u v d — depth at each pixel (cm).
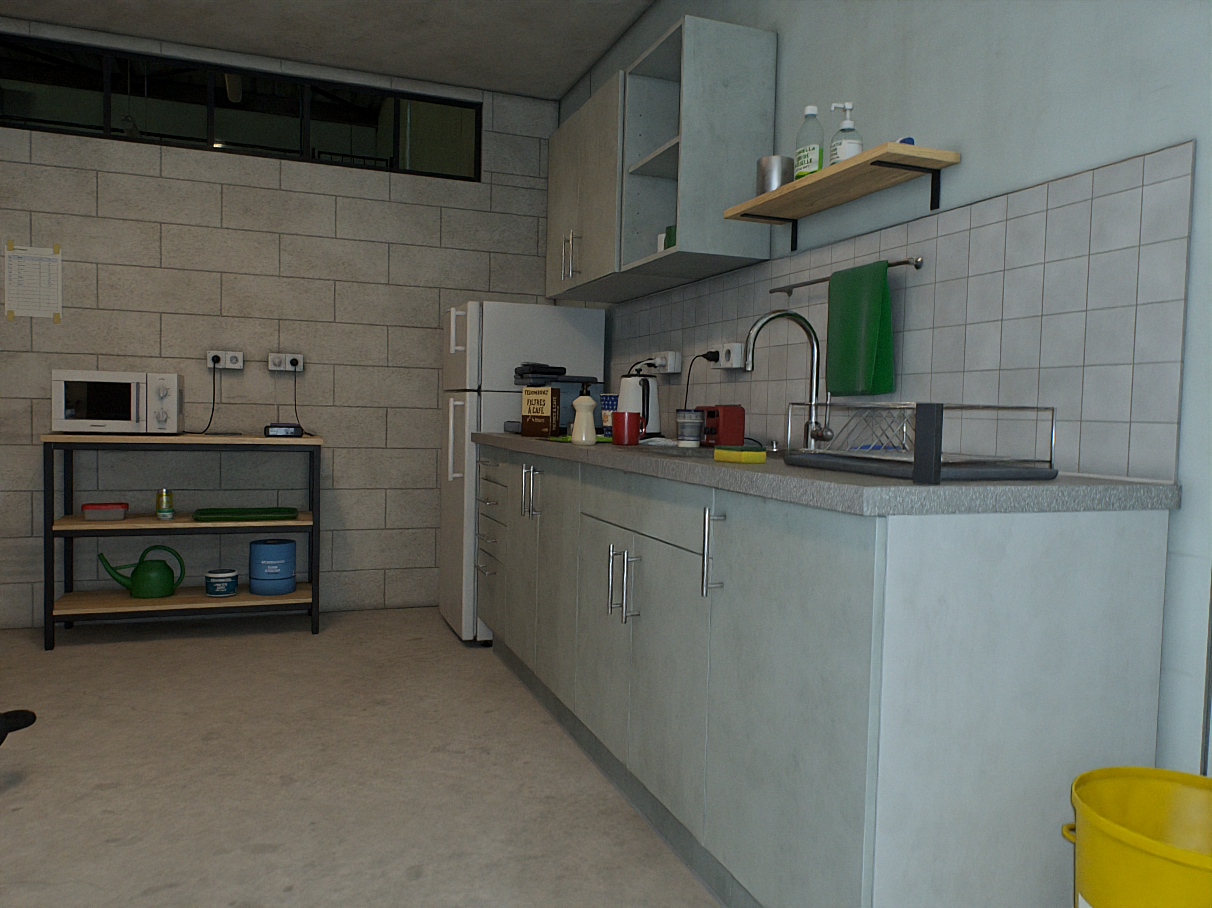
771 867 153.1
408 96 438.4
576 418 251.7
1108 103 159.0
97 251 391.9
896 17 213.2
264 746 262.6
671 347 329.2
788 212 243.7
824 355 238.4
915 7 206.9
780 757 150.6
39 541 390.0
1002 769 137.8
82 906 177.4
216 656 354.3
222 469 414.4
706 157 257.0
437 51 401.2
